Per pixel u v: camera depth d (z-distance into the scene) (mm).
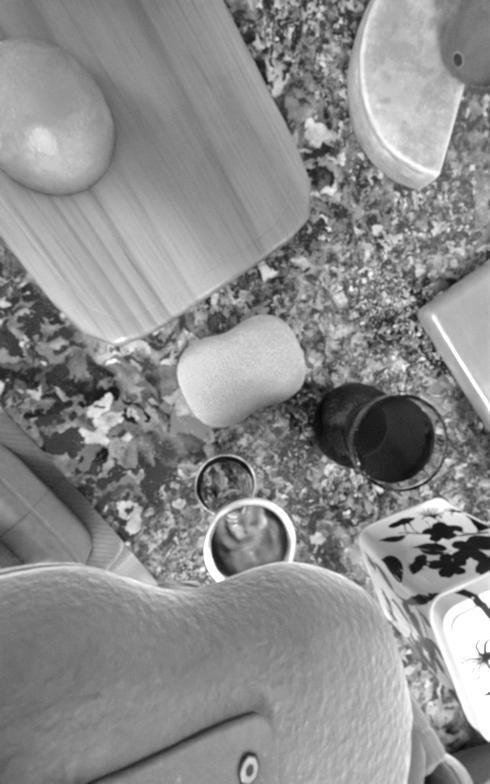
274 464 327
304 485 332
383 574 310
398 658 84
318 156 314
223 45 284
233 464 311
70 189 270
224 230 292
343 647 76
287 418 326
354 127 313
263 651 69
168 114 282
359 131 307
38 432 300
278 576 81
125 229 283
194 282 292
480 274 316
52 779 52
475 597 244
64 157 252
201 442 317
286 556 227
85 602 62
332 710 71
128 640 61
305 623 74
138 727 57
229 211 292
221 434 319
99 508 310
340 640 76
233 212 292
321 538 337
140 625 63
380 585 330
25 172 257
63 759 53
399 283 330
